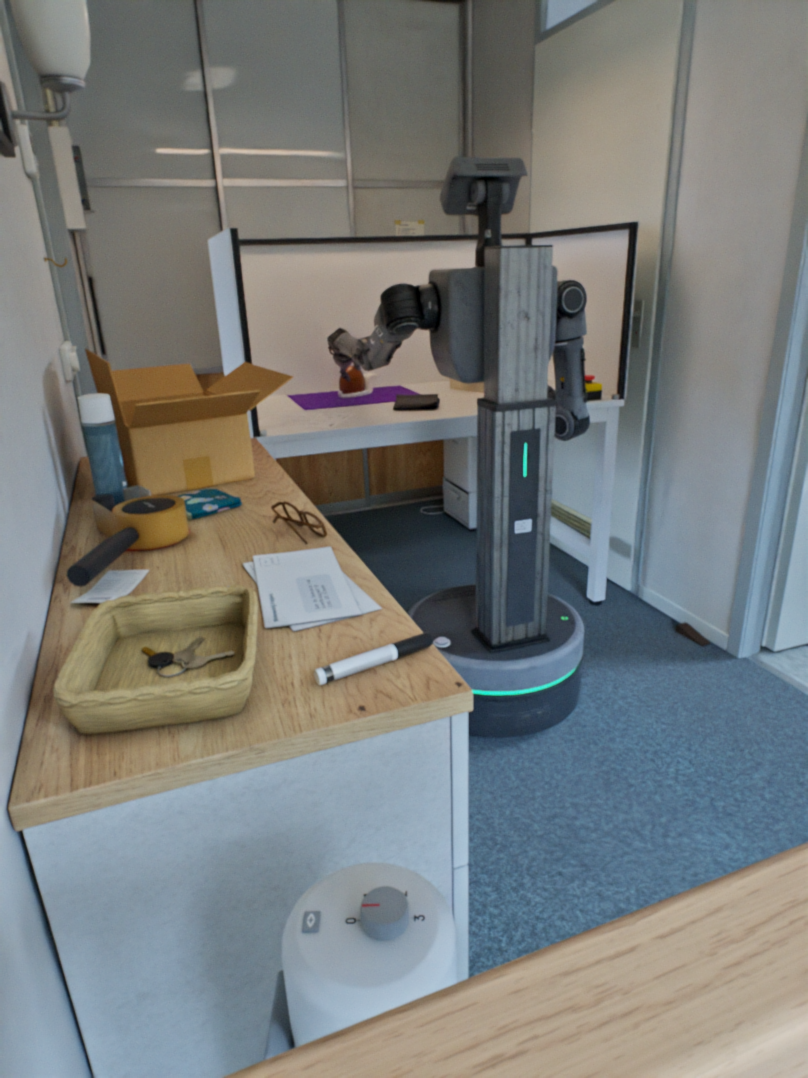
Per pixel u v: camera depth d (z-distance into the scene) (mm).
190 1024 684
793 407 2020
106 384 1283
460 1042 221
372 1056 218
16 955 511
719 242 2108
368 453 3767
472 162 1653
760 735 1919
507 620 1861
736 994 233
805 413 2053
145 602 774
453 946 484
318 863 677
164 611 778
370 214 3374
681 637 2427
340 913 500
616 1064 214
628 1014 228
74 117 2838
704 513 2342
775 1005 229
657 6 2153
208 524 1135
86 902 598
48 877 577
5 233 1050
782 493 2119
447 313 1676
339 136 3185
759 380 2052
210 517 1167
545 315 1625
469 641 1932
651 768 1809
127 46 2825
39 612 817
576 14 2528
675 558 2510
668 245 2287
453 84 3319
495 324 1617
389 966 461
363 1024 229
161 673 700
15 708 630
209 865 631
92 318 3048
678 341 2329
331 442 2118
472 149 3404
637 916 263
